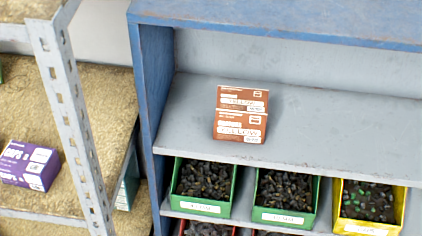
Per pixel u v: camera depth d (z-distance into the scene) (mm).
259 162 1111
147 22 879
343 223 1238
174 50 1247
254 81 1272
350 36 837
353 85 1240
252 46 1202
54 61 709
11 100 1231
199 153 1121
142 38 926
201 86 1258
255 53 1215
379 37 836
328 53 1182
